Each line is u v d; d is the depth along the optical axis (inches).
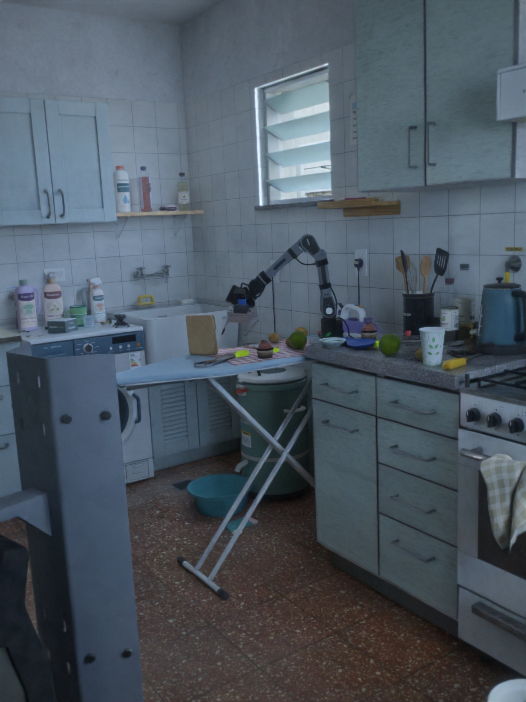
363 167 100.60
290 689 80.21
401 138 93.78
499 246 98.67
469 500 78.35
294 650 87.50
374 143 98.10
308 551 113.70
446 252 102.21
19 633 42.01
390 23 92.55
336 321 110.83
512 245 96.88
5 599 41.65
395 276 116.52
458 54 84.29
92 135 143.93
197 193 167.73
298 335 106.03
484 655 82.47
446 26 85.17
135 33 158.10
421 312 104.55
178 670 84.58
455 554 82.98
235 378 161.11
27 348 52.18
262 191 146.50
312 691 79.69
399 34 91.53
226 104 151.79
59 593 49.20
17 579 42.30
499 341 87.90
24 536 124.24
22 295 142.31
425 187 95.35
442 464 82.69
